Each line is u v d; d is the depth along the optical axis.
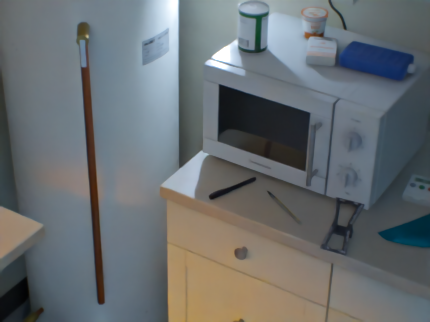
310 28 2.348
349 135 2.114
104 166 2.561
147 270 2.832
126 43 2.384
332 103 2.122
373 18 2.486
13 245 2.125
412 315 2.113
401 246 2.130
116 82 2.430
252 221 2.200
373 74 2.228
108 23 2.332
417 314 2.103
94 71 2.396
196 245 2.385
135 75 2.449
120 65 2.409
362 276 2.137
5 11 2.388
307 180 2.210
